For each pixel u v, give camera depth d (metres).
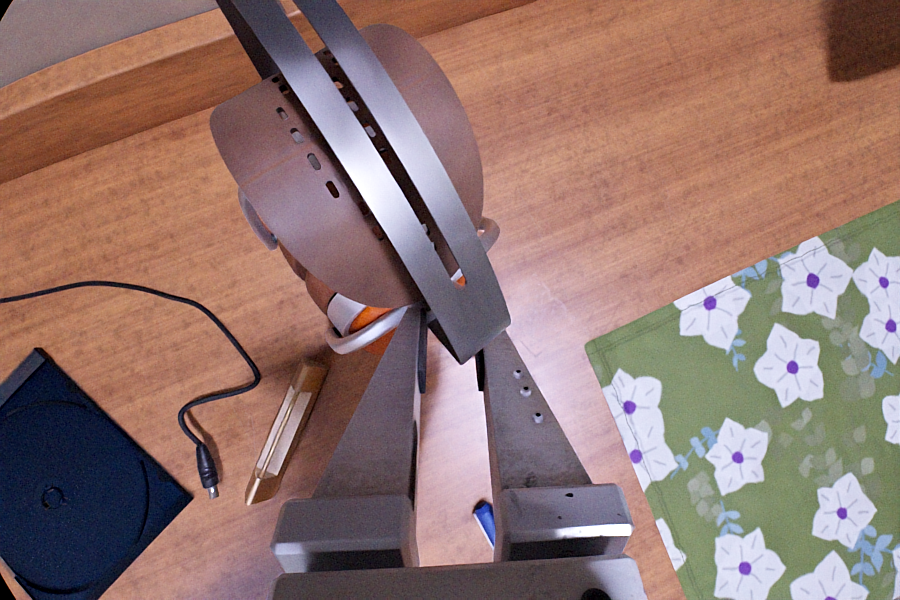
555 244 0.327
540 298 0.323
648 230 0.335
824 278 0.348
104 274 0.292
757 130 0.352
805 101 0.359
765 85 0.356
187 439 0.290
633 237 0.334
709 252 0.340
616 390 0.323
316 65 0.097
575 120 0.335
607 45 0.343
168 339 0.294
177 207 0.300
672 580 0.318
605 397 0.322
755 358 0.337
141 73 0.253
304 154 0.120
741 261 0.342
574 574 0.083
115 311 0.291
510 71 0.333
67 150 0.286
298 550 0.090
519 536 0.092
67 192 0.293
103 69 0.244
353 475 0.107
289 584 0.081
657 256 0.335
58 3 0.211
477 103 0.328
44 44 0.229
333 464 0.110
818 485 0.335
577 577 0.083
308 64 0.096
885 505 0.340
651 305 0.331
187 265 0.298
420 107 0.130
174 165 0.302
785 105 0.356
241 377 0.297
